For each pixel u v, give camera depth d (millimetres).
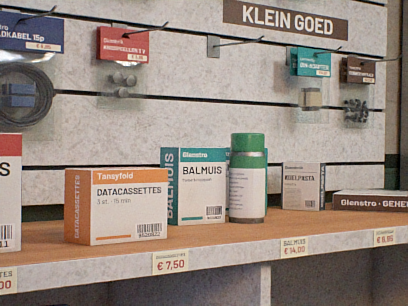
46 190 1145
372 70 1610
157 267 861
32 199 1131
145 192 942
